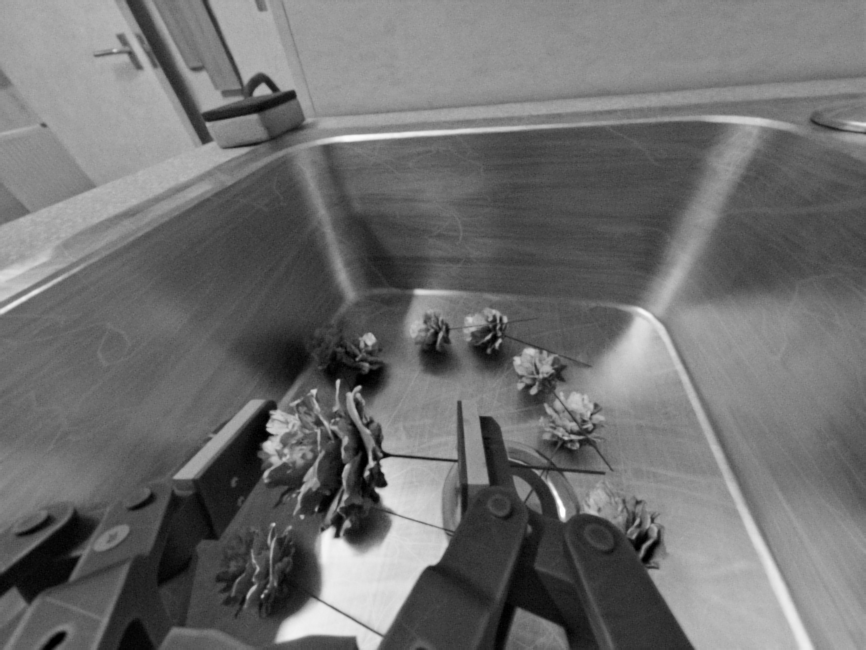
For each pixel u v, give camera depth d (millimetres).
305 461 94
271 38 1267
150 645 56
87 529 71
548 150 263
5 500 130
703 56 292
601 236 297
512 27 307
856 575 137
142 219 184
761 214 210
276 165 272
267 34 1261
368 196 324
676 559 178
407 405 269
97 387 158
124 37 1197
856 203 155
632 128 241
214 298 219
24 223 207
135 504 70
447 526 200
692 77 304
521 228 309
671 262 284
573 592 59
